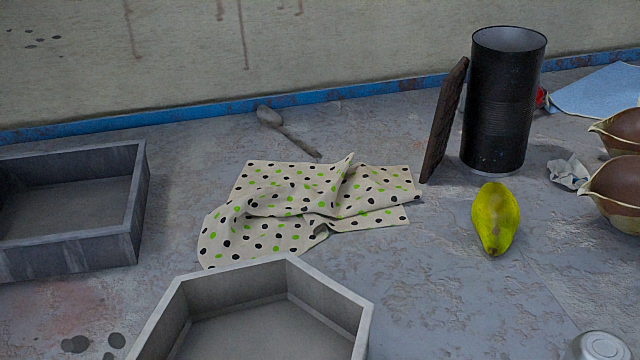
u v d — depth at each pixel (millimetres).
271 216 814
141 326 669
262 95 1142
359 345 551
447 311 669
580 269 717
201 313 667
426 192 861
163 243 789
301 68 1129
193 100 1117
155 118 1058
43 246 712
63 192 888
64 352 642
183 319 649
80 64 1034
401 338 640
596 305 668
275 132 1026
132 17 1009
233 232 777
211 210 845
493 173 882
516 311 665
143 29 1024
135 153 893
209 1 1022
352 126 1033
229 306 674
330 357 615
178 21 1030
